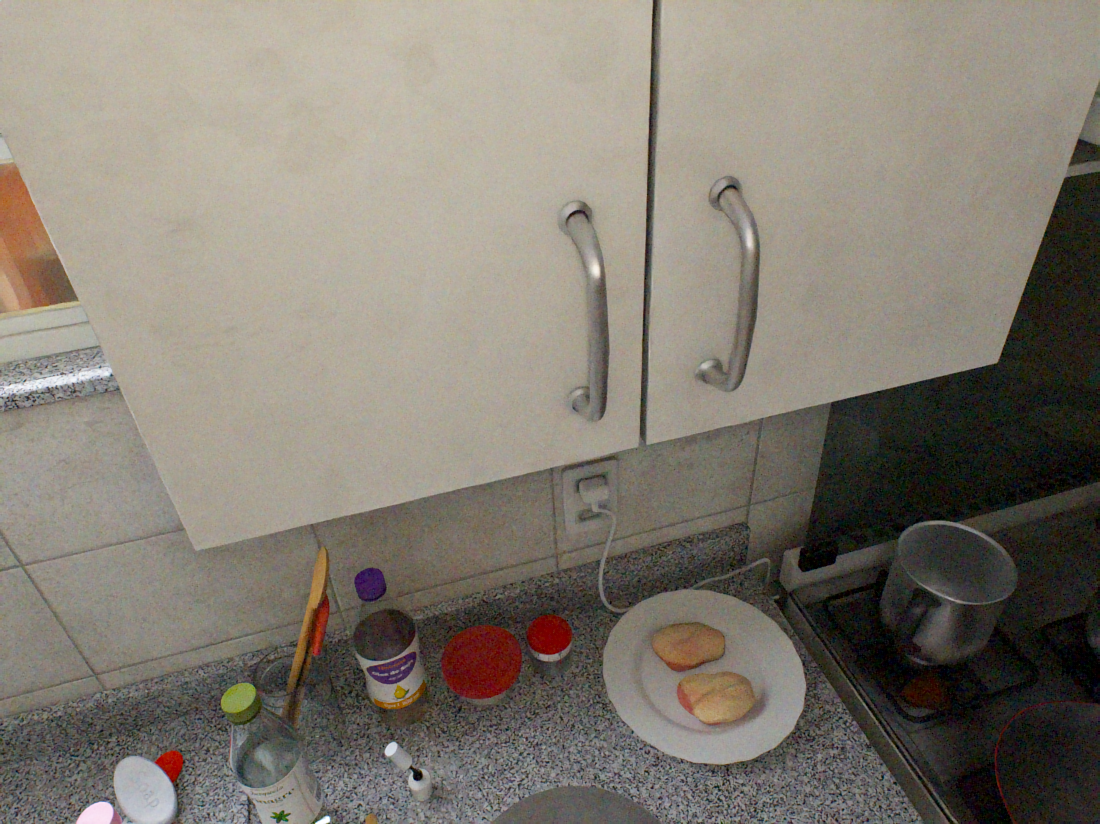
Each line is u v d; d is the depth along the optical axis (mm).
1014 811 845
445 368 468
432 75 372
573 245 447
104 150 349
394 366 457
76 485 797
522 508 1005
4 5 310
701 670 1022
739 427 1038
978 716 982
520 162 409
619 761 936
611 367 506
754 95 427
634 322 491
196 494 467
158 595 910
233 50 342
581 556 1093
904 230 513
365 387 460
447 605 1051
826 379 571
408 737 974
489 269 440
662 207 450
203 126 356
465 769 937
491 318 458
